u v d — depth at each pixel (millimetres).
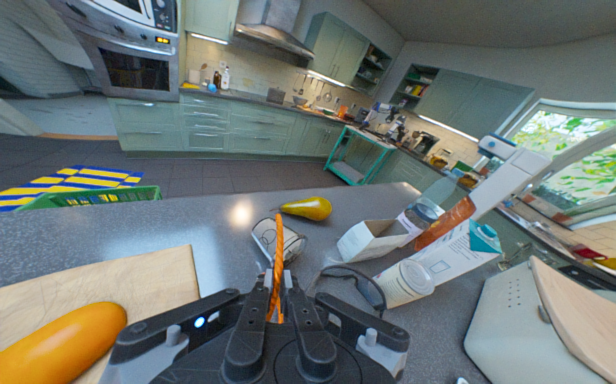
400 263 275
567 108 1249
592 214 1194
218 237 313
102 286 167
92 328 125
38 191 878
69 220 219
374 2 1653
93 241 212
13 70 1656
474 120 1631
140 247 241
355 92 2770
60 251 185
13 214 202
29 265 167
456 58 1856
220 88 1714
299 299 92
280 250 143
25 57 1750
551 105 1318
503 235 1321
